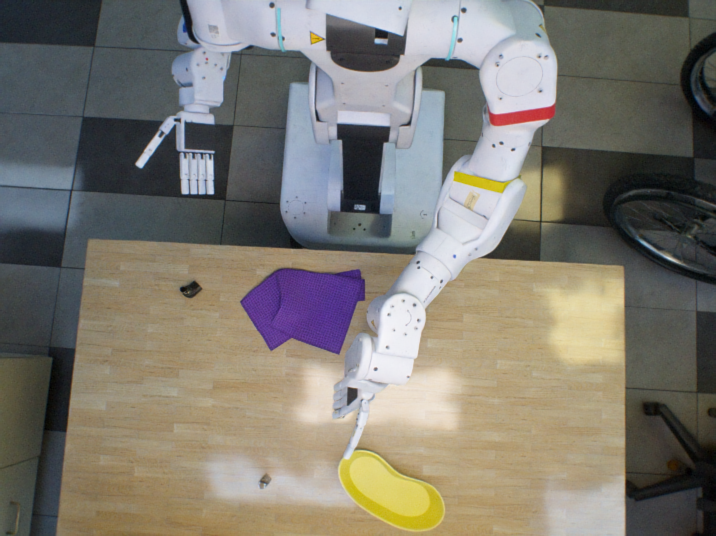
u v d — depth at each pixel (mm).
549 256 2128
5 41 2260
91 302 1316
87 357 1298
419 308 951
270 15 758
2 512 1734
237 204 2160
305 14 756
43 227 2150
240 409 1281
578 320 1307
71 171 2181
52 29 2266
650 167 2176
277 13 754
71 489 1257
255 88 2226
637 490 1930
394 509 1248
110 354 1299
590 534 1240
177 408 1282
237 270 1326
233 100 2220
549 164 2179
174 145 2194
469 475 1259
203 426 1276
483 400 1282
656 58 2240
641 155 2183
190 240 2141
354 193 1554
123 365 1296
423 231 1757
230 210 2157
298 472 1261
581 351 1297
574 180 2170
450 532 1242
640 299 2105
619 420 1275
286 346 1301
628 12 2270
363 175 1444
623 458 1263
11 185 2174
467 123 2203
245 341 1303
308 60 2242
